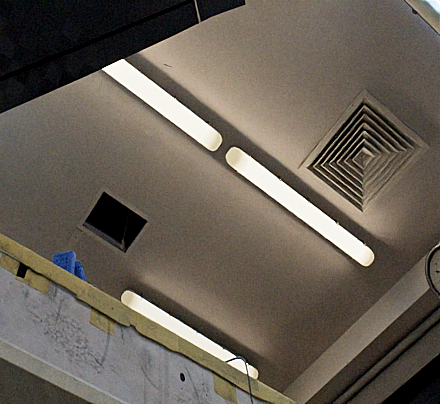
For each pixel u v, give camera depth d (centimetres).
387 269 260.7
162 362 52.4
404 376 249.4
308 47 211.3
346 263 259.5
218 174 238.3
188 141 231.1
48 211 249.0
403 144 230.3
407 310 251.8
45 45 54.7
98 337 49.5
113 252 259.1
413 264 259.0
